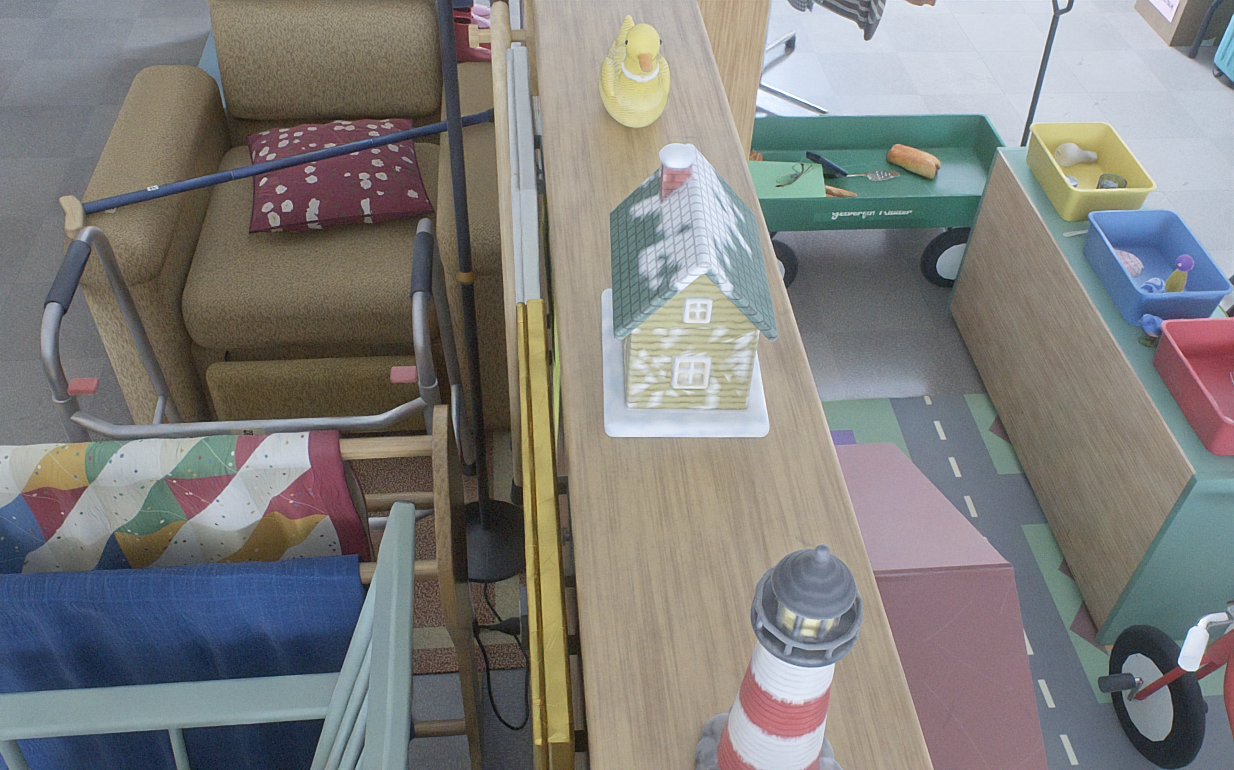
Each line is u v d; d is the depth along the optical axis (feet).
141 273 7.027
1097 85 13.063
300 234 7.915
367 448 4.698
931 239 10.755
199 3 13.564
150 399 7.812
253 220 7.684
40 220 10.370
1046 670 7.365
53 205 10.543
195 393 7.909
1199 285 7.444
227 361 7.787
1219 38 13.840
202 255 7.731
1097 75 13.237
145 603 4.630
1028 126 9.738
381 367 7.762
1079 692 7.258
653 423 1.954
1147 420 6.812
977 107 12.582
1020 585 7.850
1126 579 7.123
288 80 8.601
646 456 1.938
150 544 4.915
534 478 2.206
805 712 1.322
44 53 12.552
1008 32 13.933
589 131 2.680
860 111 12.410
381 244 7.873
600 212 2.446
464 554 5.520
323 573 4.670
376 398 7.908
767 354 2.139
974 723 3.501
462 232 5.976
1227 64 12.958
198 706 4.583
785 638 1.210
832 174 10.166
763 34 6.519
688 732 1.569
